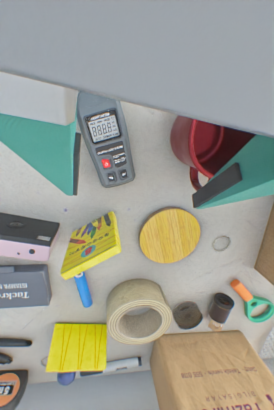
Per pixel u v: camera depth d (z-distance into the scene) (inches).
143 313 15.05
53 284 12.89
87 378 17.92
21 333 14.29
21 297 12.00
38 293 12.04
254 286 15.50
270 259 13.04
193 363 14.40
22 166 9.75
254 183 2.81
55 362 12.57
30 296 12.05
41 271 11.45
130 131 9.75
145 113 9.51
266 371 14.37
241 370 14.29
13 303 12.10
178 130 8.72
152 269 13.47
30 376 16.38
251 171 2.87
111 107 8.28
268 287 15.76
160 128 9.87
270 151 2.61
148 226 11.46
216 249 13.49
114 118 8.61
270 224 12.83
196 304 15.22
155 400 16.66
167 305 12.56
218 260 13.91
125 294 12.46
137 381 17.89
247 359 15.10
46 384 17.34
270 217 12.80
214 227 12.73
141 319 14.66
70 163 2.24
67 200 10.74
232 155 9.29
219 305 14.21
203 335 16.59
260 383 13.62
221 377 13.72
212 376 13.72
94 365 12.92
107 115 8.48
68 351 13.12
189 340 16.07
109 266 12.90
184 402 12.15
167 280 14.05
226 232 13.02
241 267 14.48
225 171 3.28
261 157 2.73
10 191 10.16
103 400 16.49
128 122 9.57
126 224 11.81
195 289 14.78
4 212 10.56
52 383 17.43
